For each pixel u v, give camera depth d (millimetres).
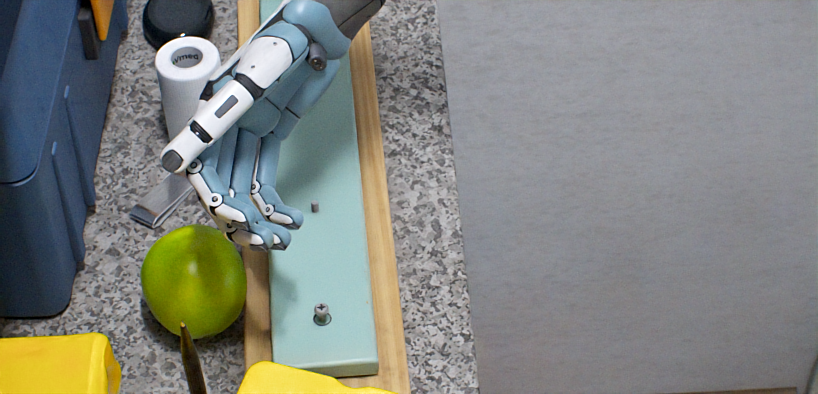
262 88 807
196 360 777
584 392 1835
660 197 1568
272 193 859
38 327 935
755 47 1412
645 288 1684
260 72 805
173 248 890
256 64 807
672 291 1691
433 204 1002
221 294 888
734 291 1698
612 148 1507
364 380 882
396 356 893
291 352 877
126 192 1013
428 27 1126
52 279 910
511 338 1742
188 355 772
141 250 977
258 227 806
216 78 824
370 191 986
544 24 1375
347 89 1031
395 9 1141
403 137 1046
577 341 1754
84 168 961
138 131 1053
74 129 934
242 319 937
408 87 1081
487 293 1675
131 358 917
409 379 904
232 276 894
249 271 940
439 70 1093
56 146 885
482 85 1429
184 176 1019
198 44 1003
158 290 890
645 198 1568
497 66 1412
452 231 985
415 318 936
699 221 1601
